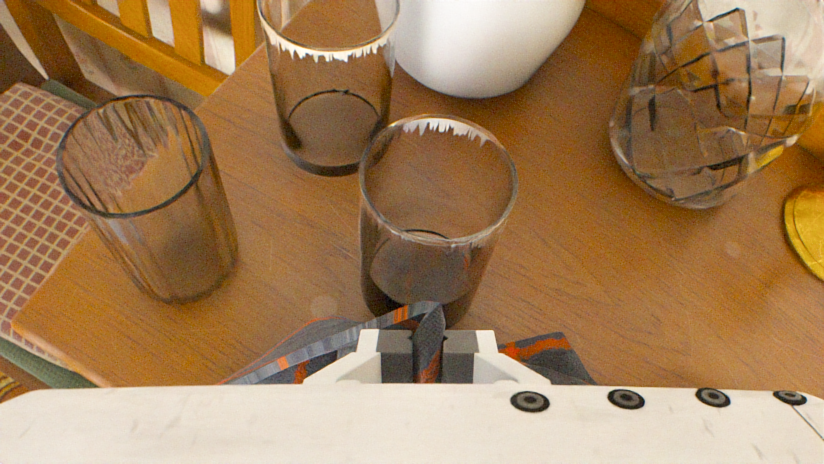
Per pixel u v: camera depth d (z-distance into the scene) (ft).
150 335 1.050
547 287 1.232
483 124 1.277
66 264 1.036
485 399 0.426
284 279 1.122
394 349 0.542
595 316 1.242
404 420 0.400
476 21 1.009
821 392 1.333
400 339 0.559
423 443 0.382
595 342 1.231
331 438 0.379
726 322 1.309
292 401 0.408
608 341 1.238
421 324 0.549
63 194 2.156
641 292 1.276
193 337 1.066
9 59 2.490
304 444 0.372
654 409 0.433
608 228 1.290
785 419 0.439
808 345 1.350
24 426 0.365
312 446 0.371
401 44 1.140
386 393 0.423
